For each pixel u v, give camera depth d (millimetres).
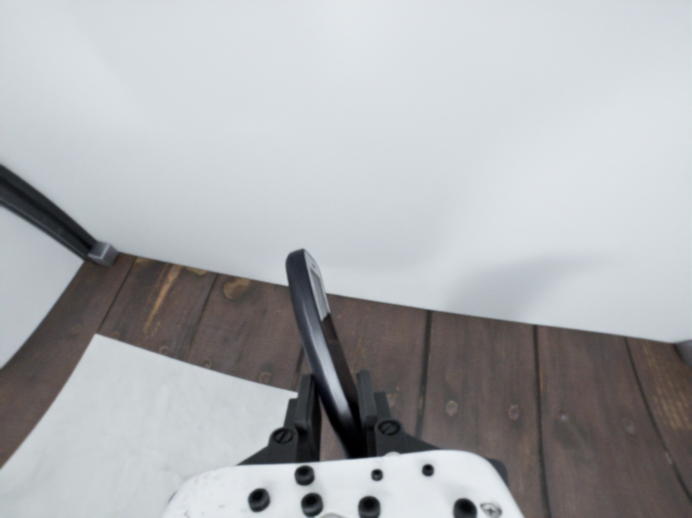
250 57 164
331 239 307
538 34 127
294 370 360
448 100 167
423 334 384
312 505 70
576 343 372
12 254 338
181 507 74
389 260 320
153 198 302
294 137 210
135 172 270
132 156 251
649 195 186
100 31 161
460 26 132
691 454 305
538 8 119
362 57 155
